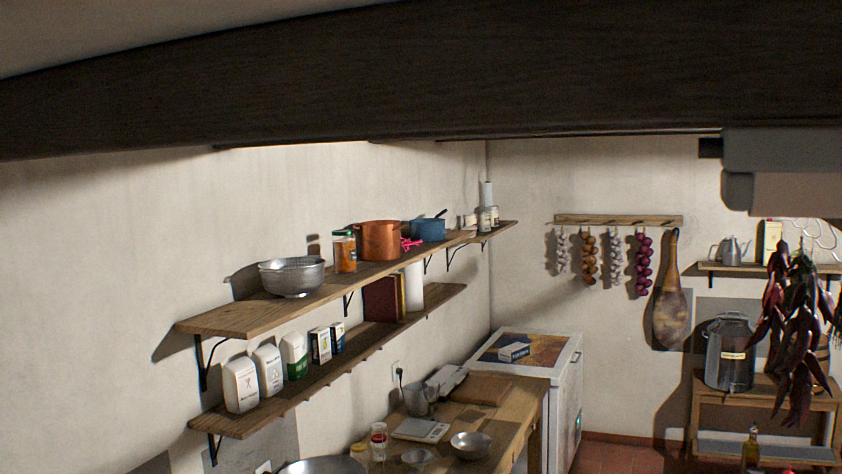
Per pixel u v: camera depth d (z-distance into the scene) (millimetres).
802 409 1642
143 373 1585
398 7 569
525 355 3761
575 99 519
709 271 3853
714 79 472
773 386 3568
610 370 4221
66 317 1364
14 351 1235
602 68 506
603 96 510
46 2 467
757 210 506
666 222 3903
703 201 3808
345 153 2551
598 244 4122
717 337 3559
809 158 464
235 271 1933
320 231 2390
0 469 1189
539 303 4352
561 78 521
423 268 3340
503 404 3007
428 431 2695
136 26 599
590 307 4210
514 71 536
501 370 3554
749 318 3547
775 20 446
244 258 1973
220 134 676
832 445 3321
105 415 1465
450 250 3716
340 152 2514
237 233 1939
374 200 2800
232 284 1921
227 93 663
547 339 4067
